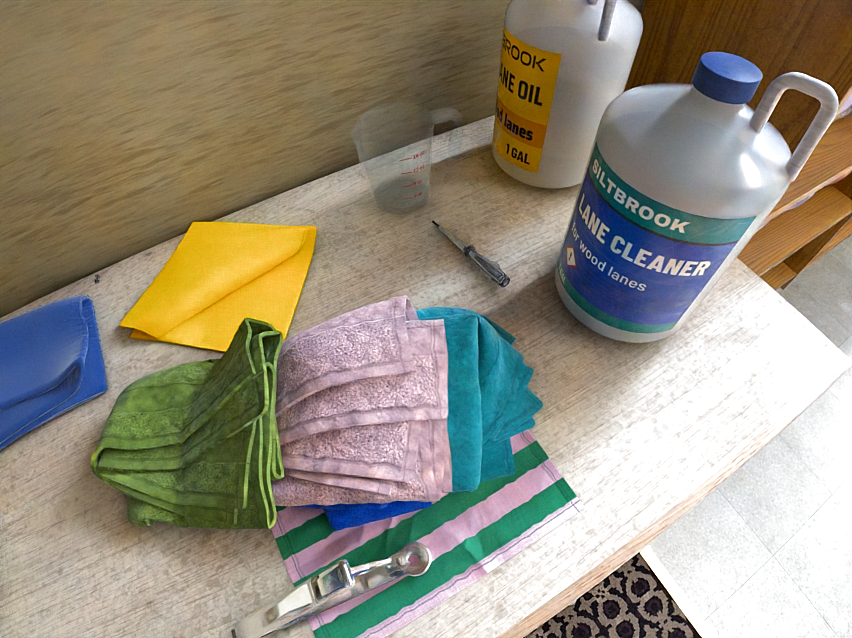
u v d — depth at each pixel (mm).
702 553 1141
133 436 395
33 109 401
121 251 576
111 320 517
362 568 282
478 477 382
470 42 615
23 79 377
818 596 1055
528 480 404
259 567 369
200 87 481
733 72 286
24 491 403
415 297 522
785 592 1070
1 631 332
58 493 403
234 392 381
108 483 374
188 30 431
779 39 541
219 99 503
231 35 457
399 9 529
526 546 373
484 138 689
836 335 1502
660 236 343
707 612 1061
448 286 530
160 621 344
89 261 560
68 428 441
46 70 384
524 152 572
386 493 343
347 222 594
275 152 594
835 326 1523
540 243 564
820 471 1240
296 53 509
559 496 395
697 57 660
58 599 350
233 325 504
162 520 370
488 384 432
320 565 369
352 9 502
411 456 358
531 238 569
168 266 551
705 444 416
